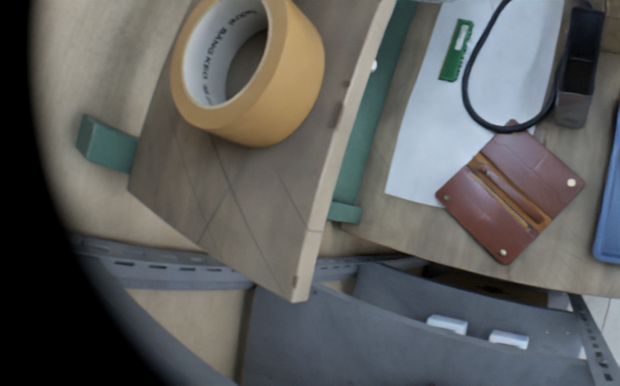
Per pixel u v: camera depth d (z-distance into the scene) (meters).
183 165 0.240
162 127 0.255
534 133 0.755
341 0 0.281
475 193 0.710
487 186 0.719
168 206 0.227
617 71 0.787
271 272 0.207
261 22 0.271
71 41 0.210
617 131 0.711
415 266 1.200
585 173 0.716
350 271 0.759
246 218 0.222
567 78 0.791
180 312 0.327
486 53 0.826
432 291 0.765
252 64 0.268
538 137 0.751
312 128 0.244
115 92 0.267
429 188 0.730
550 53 0.814
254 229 0.219
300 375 0.402
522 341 0.667
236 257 0.211
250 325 0.433
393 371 0.407
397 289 0.770
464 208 0.698
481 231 0.679
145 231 0.296
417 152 0.759
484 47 0.831
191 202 0.228
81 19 0.220
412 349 0.420
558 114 0.693
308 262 0.218
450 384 0.397
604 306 1.312
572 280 0.641
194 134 0.250
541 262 0.659
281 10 0.224
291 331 0.431
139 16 0.290
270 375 0.399
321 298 0.452
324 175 0.233
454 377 0.401
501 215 0.690
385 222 0.710
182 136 0.250
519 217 0.688
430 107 0.793
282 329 0.432
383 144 0.772
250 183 0.232
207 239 0.217
